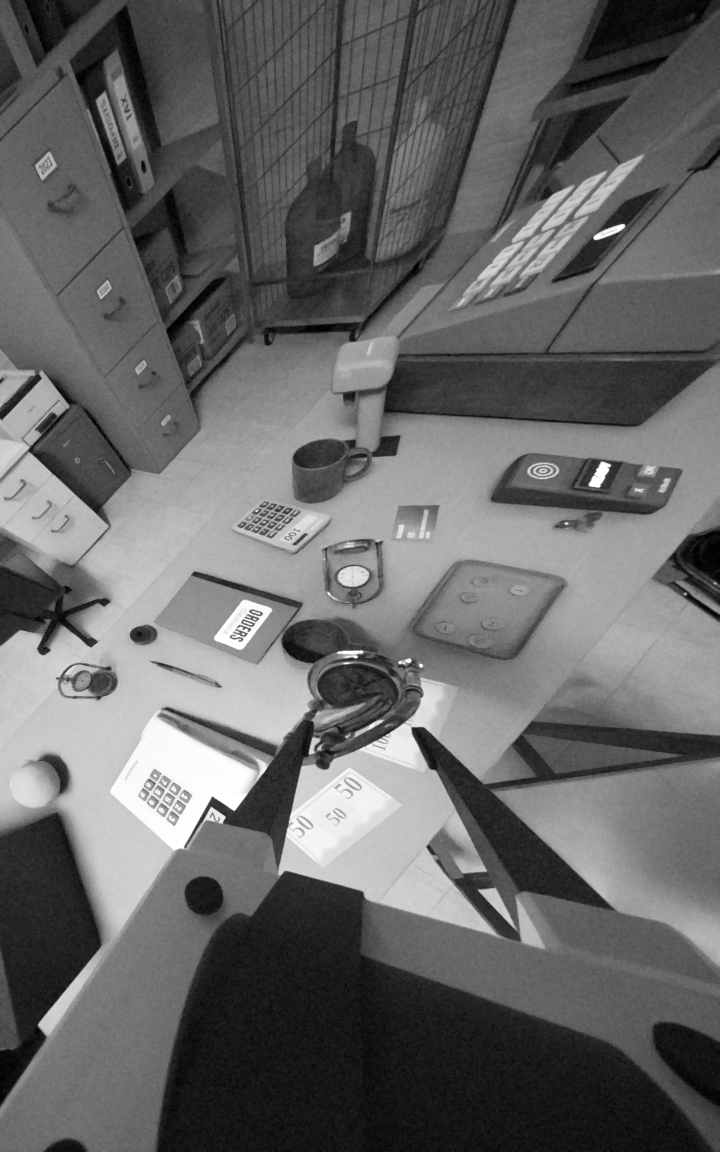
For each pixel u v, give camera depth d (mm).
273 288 2297
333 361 1857
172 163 1380
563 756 977
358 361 429
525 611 420
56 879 464
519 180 1311
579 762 961
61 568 2032
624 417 445
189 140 1407
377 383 446
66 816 540
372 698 163
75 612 1753
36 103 876
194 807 426
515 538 457
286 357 2003
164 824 437
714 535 963
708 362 366
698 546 957
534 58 1255
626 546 411
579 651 391
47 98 883
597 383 426
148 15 1276
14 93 897
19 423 1509
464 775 92
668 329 363
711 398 435
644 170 401
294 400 1855
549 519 450
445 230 1717
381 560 482
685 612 995
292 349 2009
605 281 353
